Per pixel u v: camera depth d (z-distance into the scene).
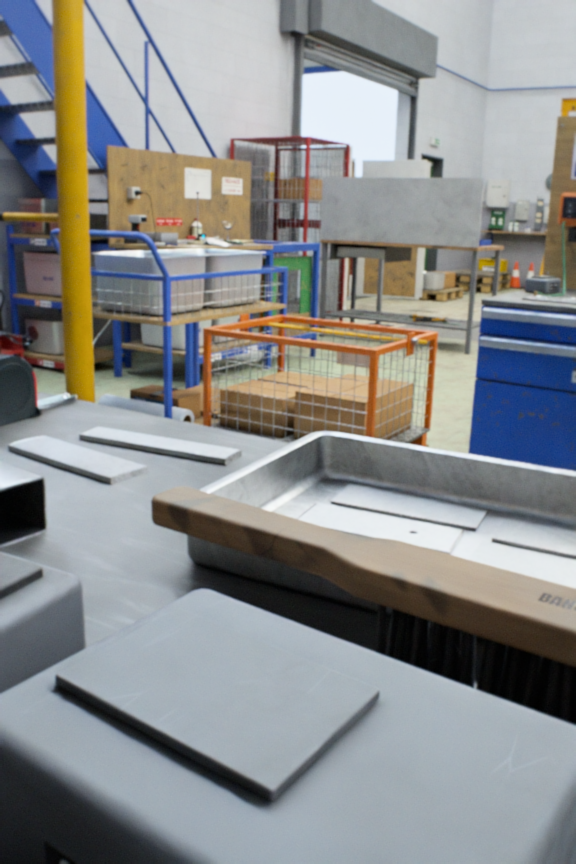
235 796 0.209
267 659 0.267
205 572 0.479
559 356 2.105
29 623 0.340
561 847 0.217
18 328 5.605
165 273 3.093
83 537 0.524
